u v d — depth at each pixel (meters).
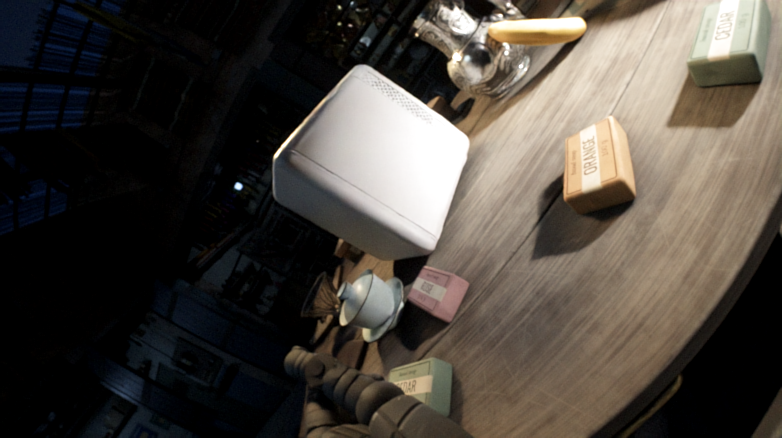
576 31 0.294
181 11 2.240
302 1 2.424
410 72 4.549
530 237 0.243
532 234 0.243
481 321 0.243
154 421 3.136
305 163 0.323
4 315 1.496
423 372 0.232
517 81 0.434
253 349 3.154
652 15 0.189
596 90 0.242
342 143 0.350
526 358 0.178
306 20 3.213
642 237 0.141
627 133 0.185
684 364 0.099
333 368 0.094
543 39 0.314
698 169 0.117
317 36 3.170
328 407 0.090
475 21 0.406
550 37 0.307
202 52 2.506
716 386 0.346
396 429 0.064
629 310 0.129
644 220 0.144
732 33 0.086
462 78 0.455
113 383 1.829
